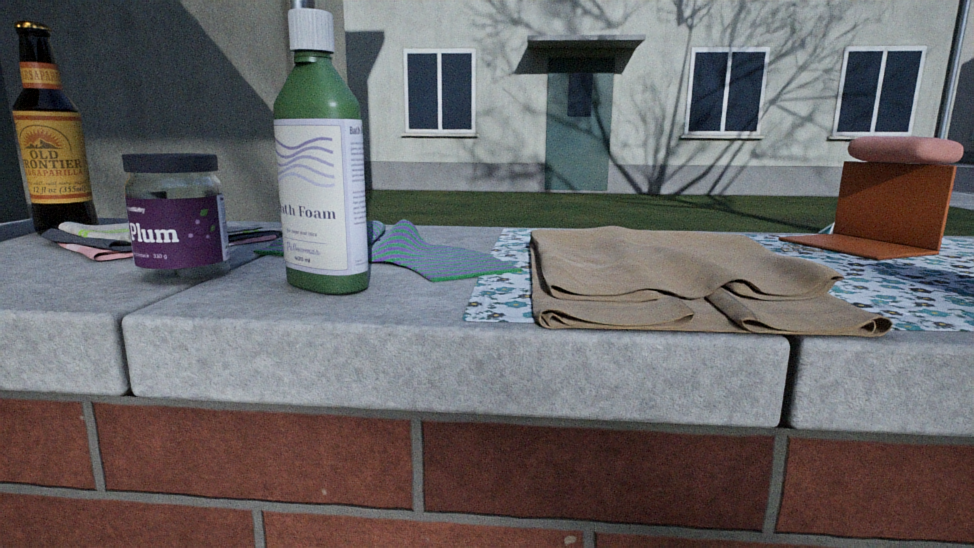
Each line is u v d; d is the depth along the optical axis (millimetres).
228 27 2389
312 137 394
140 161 423
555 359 350
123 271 488
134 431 423
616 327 348
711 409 348
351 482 417
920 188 589
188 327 366
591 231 588
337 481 418
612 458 395
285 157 414
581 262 491
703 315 370
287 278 446
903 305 404
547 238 575
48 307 384
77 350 377
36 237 642
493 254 568
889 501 385
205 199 447
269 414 410
